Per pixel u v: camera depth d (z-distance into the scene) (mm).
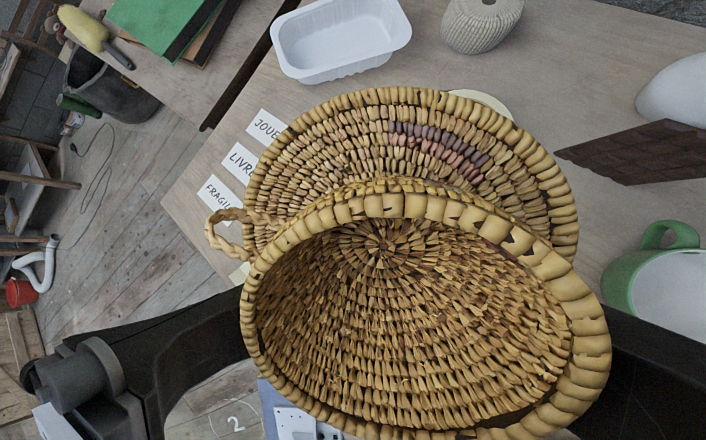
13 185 2299
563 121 112
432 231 56
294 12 321
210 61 482
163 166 1501
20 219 2092
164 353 67
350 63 262
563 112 112
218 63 468
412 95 53
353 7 276
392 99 59
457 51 188
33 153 2071
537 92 129
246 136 431
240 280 390
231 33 451
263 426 811
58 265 2152
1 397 1639
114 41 727
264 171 104
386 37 261
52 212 2331
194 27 448
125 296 1559
